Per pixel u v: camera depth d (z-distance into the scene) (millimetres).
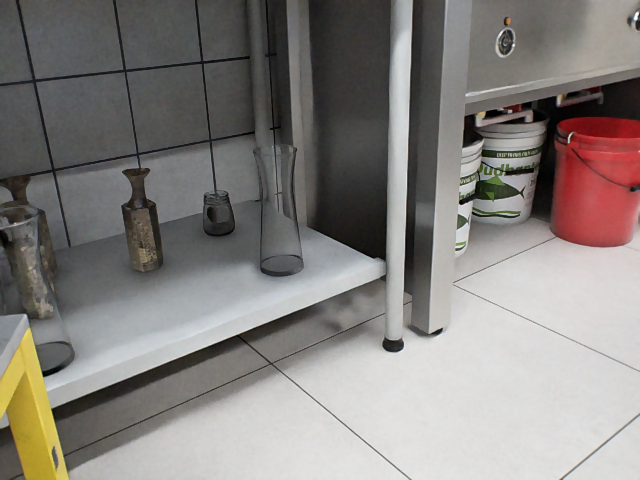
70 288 1235
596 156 1762
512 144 1923
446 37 1148
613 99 2055
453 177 1288
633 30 1689
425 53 1193
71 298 1196
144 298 1188
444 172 1265
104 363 988
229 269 1296
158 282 1249
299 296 1189
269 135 1619
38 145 1351
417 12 1227
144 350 1020
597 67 1637
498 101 1428
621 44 1675
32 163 1355
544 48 1467
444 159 1252
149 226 1262
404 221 1267
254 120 1601
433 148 1243
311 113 1610
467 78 1331
